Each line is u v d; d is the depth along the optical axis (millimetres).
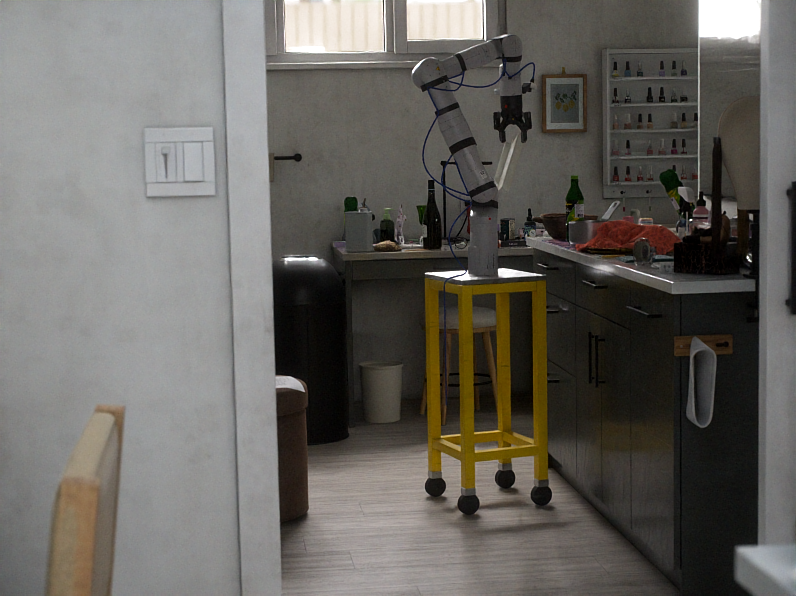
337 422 6055
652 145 7011
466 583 4100
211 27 2488
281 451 4706
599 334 4511
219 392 2554
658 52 6891
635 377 4134
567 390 4955
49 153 2477
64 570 1385
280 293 5942
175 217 2514
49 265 2497
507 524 4712
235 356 2537
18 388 2512
